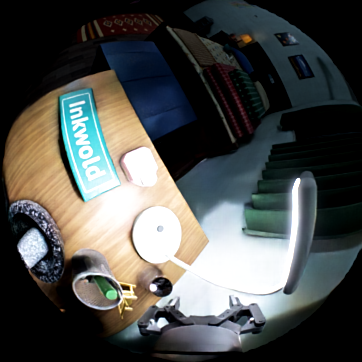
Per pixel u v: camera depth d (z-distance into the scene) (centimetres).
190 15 160.4
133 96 64.4
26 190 12.2
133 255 26.0
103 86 23.4
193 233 38.1
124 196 26.5
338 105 66.2
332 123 85.3
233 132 115.6
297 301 12.9
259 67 180.6
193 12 149.1
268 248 30.8
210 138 121.1
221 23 153.4
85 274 11.8
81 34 45.3
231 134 113.0
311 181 6.8
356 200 15.1
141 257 27.1
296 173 38.7
